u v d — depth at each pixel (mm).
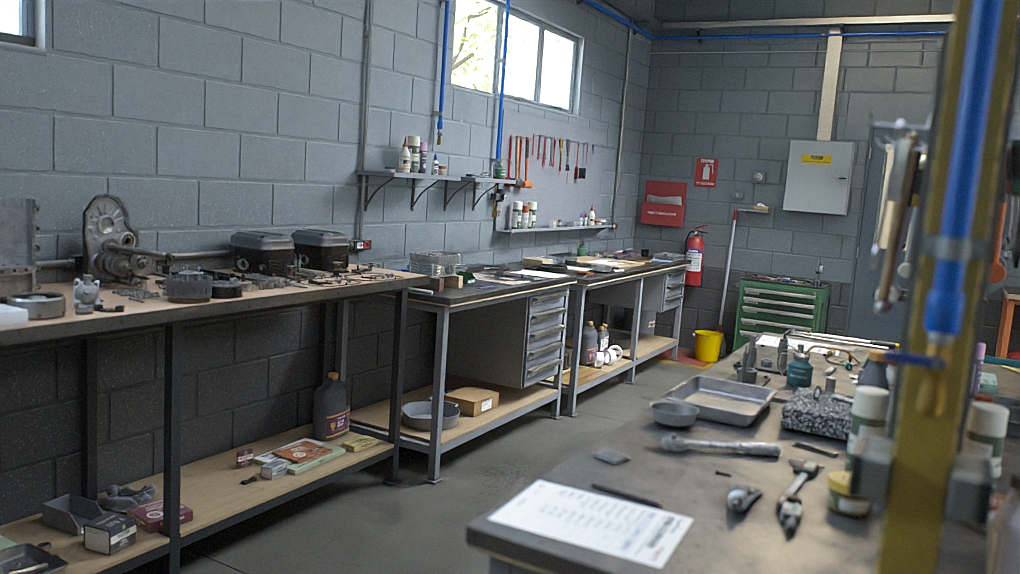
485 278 4382
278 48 3456
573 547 1245
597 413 5112
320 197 3803
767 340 3134
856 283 6687
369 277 3381
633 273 5533
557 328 4704
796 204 6737
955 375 857
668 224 7397
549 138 5775
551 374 4795
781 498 1458
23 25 2574
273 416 3714
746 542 1305
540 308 4548
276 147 3519
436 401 3725
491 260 5308
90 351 2791
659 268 6021
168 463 2609
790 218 6909
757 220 7047
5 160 2522
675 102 7324
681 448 1730
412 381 4676
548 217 5924
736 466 1666
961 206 796
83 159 2748
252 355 3551
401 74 4228
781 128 6884
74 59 2675
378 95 4080
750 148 7027
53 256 2701
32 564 2398
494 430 4625
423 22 4331
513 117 5280
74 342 2808
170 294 2493
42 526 2647
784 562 1243
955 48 832
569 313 6534
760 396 2198
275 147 3514
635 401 5460
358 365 4218
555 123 5829
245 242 3215
